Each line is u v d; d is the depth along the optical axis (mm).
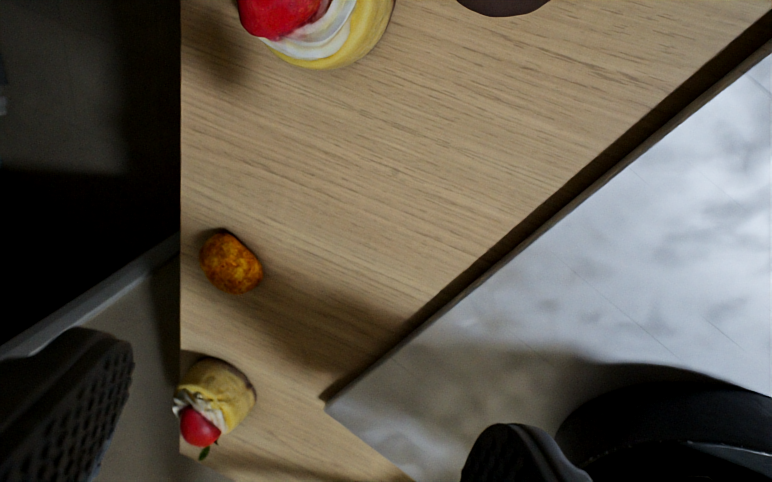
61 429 70
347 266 335
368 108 269
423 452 397
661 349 271
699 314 253
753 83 195
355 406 395
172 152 1293
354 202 305
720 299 245
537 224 271
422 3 232
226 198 340
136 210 1465
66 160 1453
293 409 452
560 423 328
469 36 232
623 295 262
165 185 1367
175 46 1119
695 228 231
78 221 1590
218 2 266
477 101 247
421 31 238
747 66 194
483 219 281
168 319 815
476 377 332
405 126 267
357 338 370
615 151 237
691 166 217
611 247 250
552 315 284
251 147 310
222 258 341
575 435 300
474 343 316
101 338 84
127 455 611
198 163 332
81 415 74
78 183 1490
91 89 1273
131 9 1108
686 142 213
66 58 1247
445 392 350
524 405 330
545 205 264
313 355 399
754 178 212
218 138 315
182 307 427
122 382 93
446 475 403
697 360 268
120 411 99
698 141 211
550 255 264
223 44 279
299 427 465
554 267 267
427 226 296
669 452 251
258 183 323
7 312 2090
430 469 406
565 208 254
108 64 1212
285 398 447
